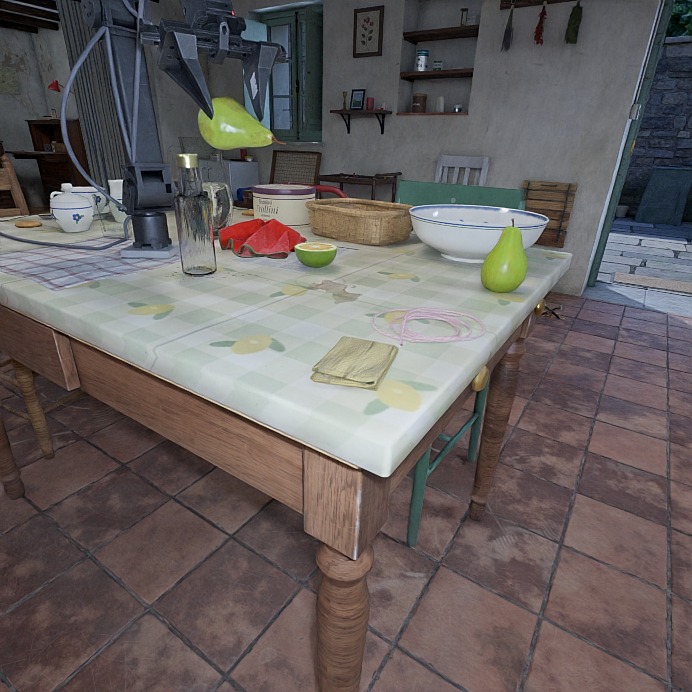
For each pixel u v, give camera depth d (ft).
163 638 3.104
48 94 20.336
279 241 2.872
